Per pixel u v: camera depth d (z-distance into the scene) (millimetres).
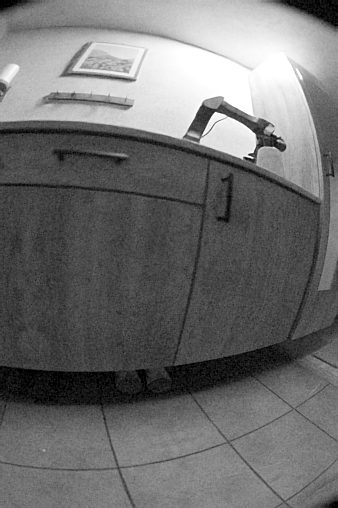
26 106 504
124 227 380
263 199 464
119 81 579
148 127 686
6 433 255
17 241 326
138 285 414
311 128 499
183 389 596
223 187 422
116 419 422
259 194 457
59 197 332
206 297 470
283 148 589
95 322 404
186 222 414
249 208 455
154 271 417
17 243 326
